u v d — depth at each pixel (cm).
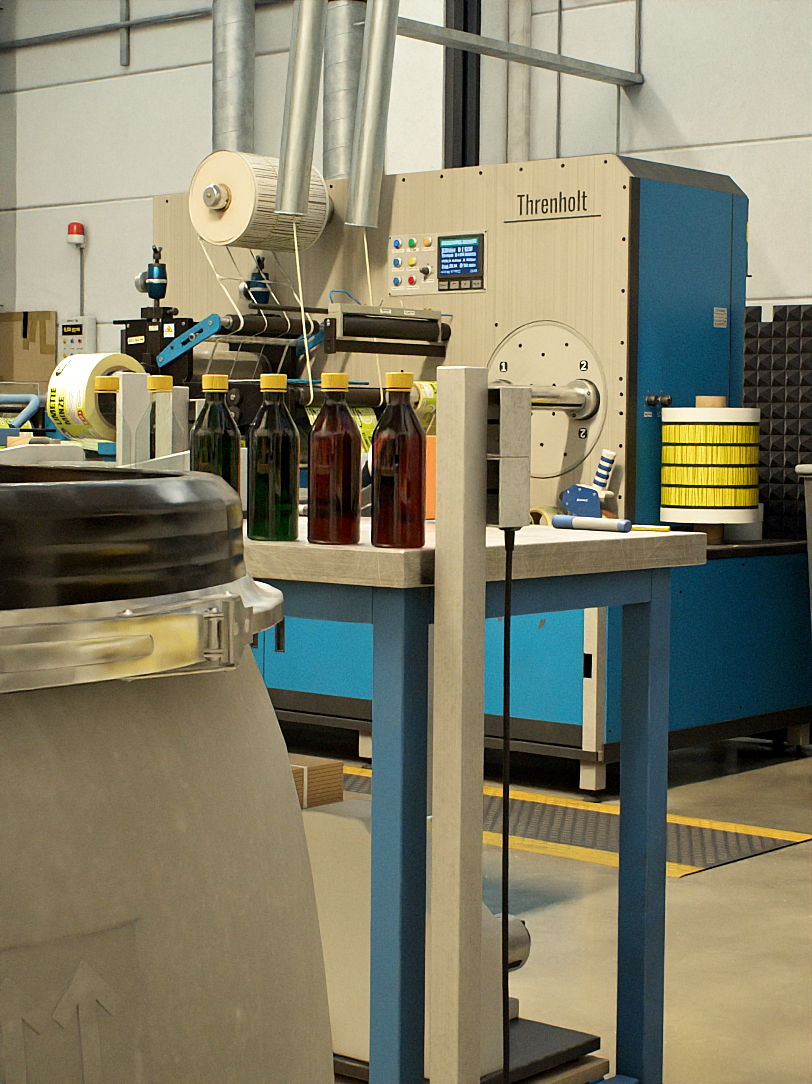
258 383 668.2
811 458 642.5
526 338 634.9
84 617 61.9
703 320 641.2
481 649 225.7
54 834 59.7
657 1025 268.7
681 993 366.6
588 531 269.5
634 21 866.0
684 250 631.5
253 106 986.0
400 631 227.1
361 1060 257.1
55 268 1104.8
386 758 229.0
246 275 709.9
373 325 624.7
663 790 267.4
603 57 876.5
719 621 592.2
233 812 67.0
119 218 1071.5
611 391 615.5
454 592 223.6
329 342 615.8
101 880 60.7
